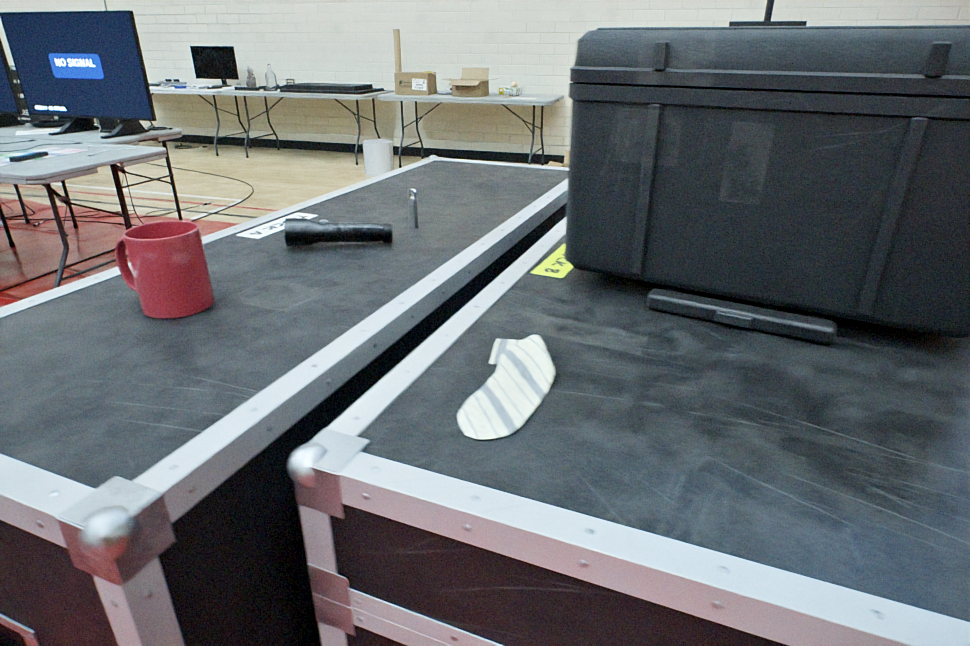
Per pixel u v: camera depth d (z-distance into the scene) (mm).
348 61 6994
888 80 581
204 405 548
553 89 6440
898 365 640
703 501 450
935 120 578
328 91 6384
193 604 491
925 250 621
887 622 355
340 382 633
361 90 6401
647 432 529
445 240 1000
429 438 520
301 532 615
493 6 6290
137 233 725
